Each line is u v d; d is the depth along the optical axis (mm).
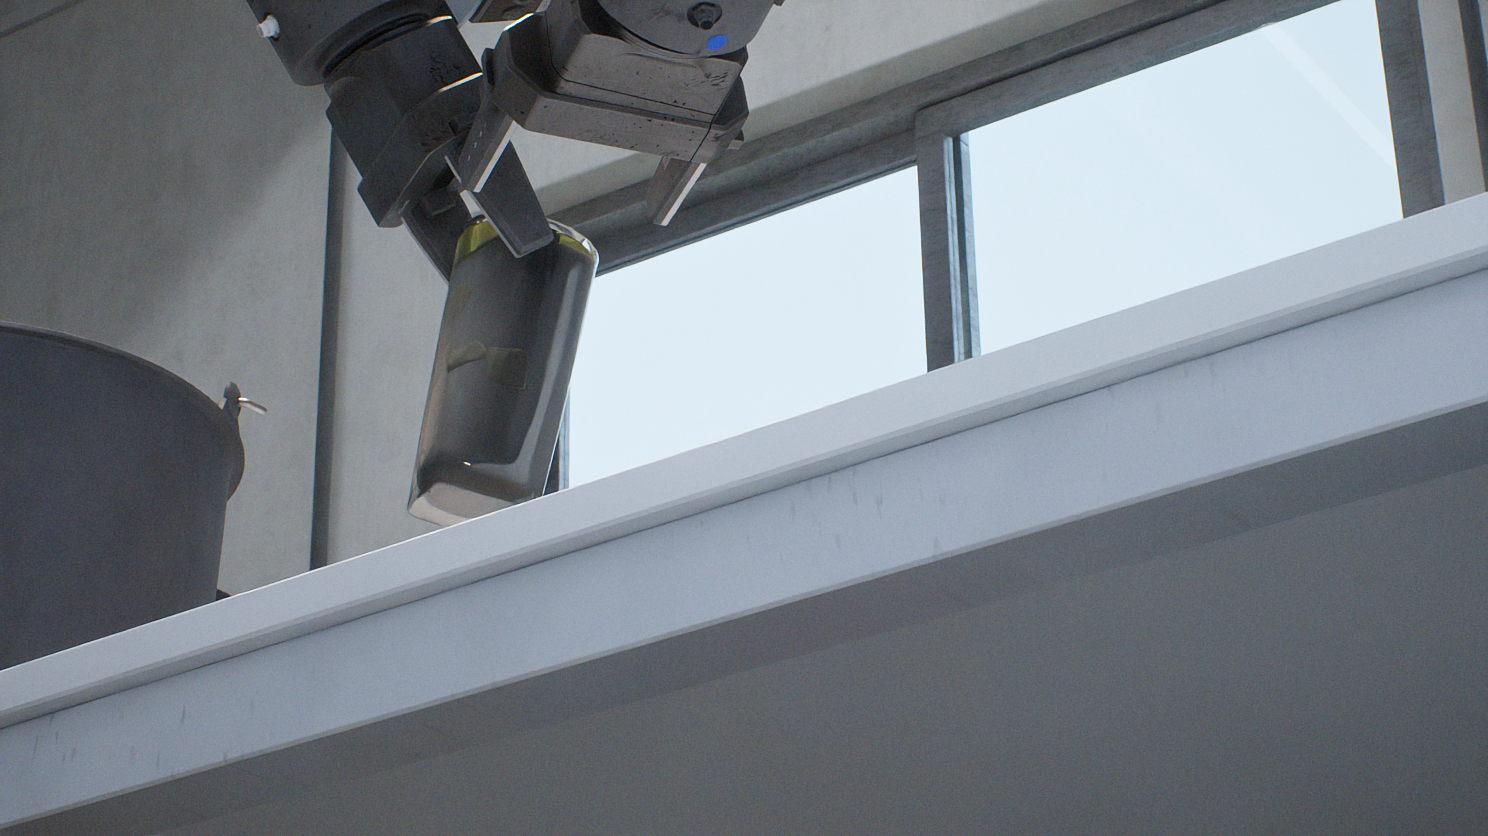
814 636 1144
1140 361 1059
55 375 1625
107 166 4269
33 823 1302
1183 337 1050
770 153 3684
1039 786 1418
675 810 1436
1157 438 1053
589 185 3791
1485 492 1156
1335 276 1025
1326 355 1028
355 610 1229
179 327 4062
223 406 1712
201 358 4016
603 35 1431
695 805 1430
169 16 4317
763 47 3676
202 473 1693
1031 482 1076
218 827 1444
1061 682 1310
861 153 3664
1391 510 1168
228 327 4010
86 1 4435
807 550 1119
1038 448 1079
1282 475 1034
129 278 4155
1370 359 1018
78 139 4327
